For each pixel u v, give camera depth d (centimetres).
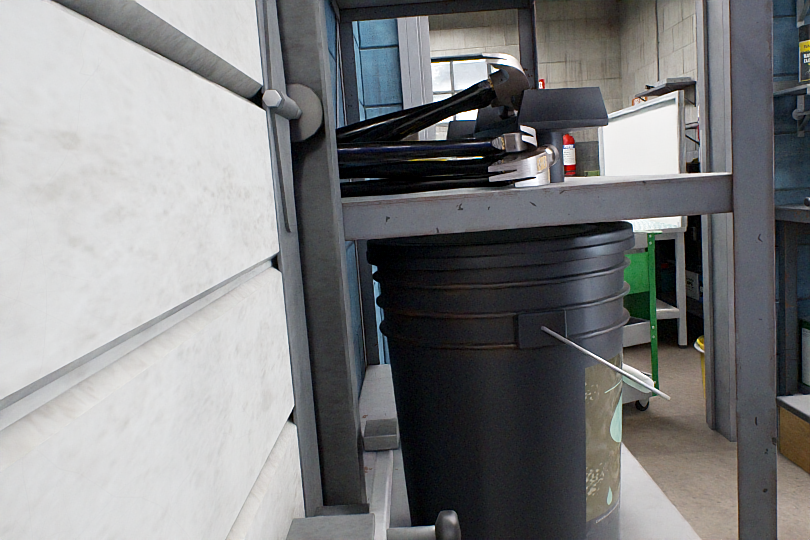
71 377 18.5
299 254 52.0
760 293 63.1
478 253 68.8
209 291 30.4
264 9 44.9
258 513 34.8
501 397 72.1
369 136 79.0
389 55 251.5
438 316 72.0
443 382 74.2
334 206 52.6
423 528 43.6
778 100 252.9
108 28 23.9
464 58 727.9
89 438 18.0
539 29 713.7
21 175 15.7
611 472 78.4
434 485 77.9
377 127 80.1
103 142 20.1
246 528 32.7
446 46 716.1
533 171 70.3
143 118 23.3
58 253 17.1
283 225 46.4
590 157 729.9
